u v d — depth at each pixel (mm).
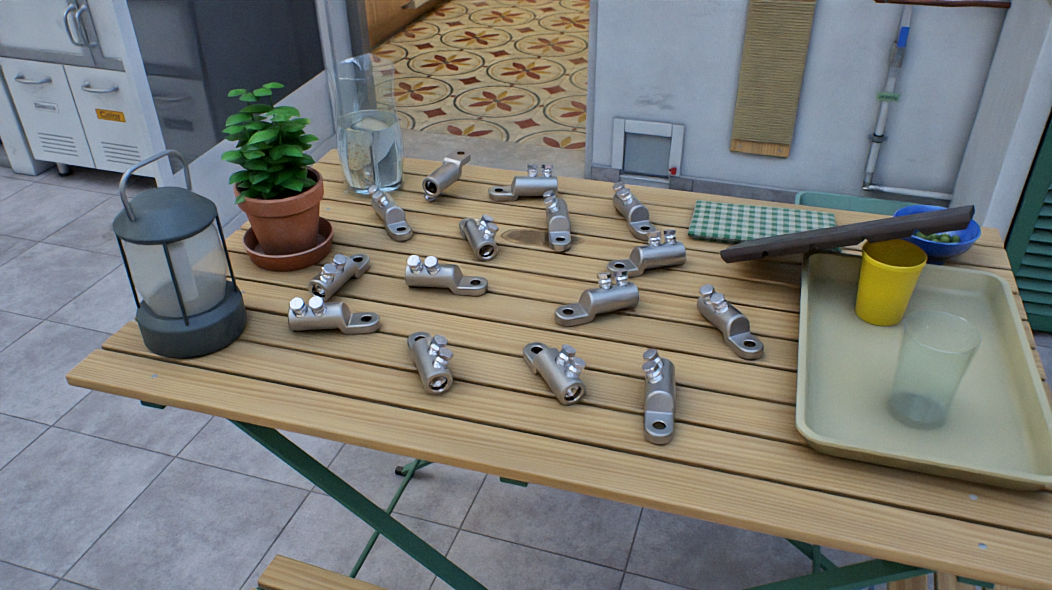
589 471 837
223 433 1939
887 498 805
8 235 2710
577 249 1193
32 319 2322
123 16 2016
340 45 3101
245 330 1040
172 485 1807
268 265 1146
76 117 2821
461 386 947
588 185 1358
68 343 2230
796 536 780
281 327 1045
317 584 1055
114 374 972
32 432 1949
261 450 1891
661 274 1136
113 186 2993
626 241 1218
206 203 961
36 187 2991
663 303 1079
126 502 1770
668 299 1086
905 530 773
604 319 1051
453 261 1177
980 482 814
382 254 1187
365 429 891
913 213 1183
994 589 1040
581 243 1206
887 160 2585
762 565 1620
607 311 1049
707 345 1005
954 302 1067
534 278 1131
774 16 2440
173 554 1657
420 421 900
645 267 1126
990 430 875
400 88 3778
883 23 2388
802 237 1026
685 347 1002
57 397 2050
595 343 1011
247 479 1819
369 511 1060
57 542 1685
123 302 2386
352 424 898
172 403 942
